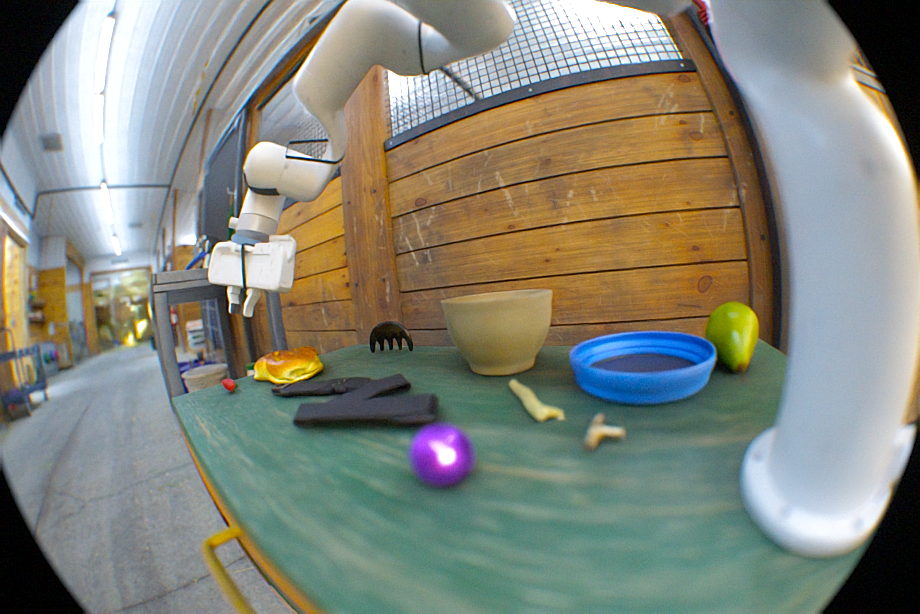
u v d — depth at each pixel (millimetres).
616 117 599
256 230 401
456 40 238
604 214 667
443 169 882
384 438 252
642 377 225
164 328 568
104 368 2998
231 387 391
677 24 401
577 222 716
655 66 496
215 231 2017
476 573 100
